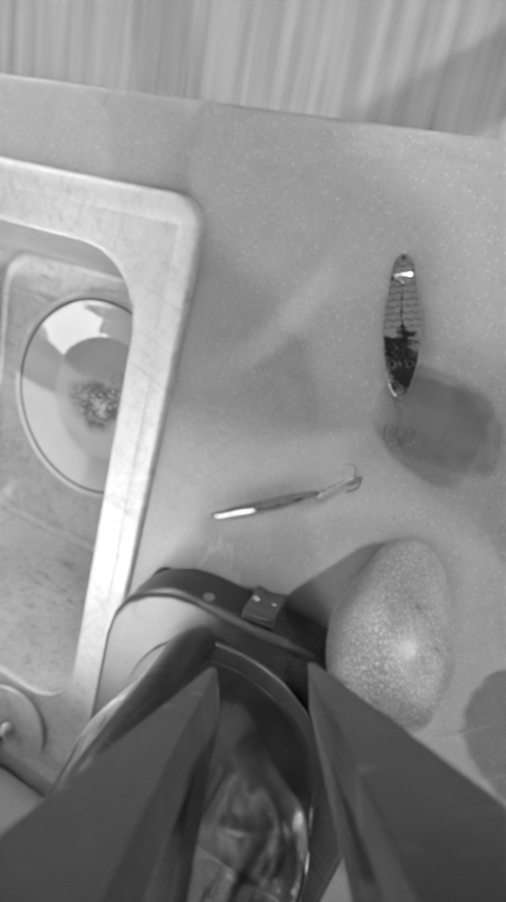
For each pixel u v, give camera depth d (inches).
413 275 8.33
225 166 9.27
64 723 14.95
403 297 8.40
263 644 9.48
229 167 9.24
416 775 2.02
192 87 11.37
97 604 13.20
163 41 11.39
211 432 10.71
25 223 11.39
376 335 8.89
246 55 10.76
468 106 9.40
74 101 10.19
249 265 9.52
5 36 12.99
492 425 8.48
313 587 10.59
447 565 9.34
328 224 8.78
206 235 9.73
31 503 24.21
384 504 9.55
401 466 9.25
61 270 20.32
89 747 5.50
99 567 12.86
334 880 12.25
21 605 18.51
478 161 7.70
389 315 8.58
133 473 11.67
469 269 8.08
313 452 9.88
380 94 9.93
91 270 19.67
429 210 8.11
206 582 10.65
